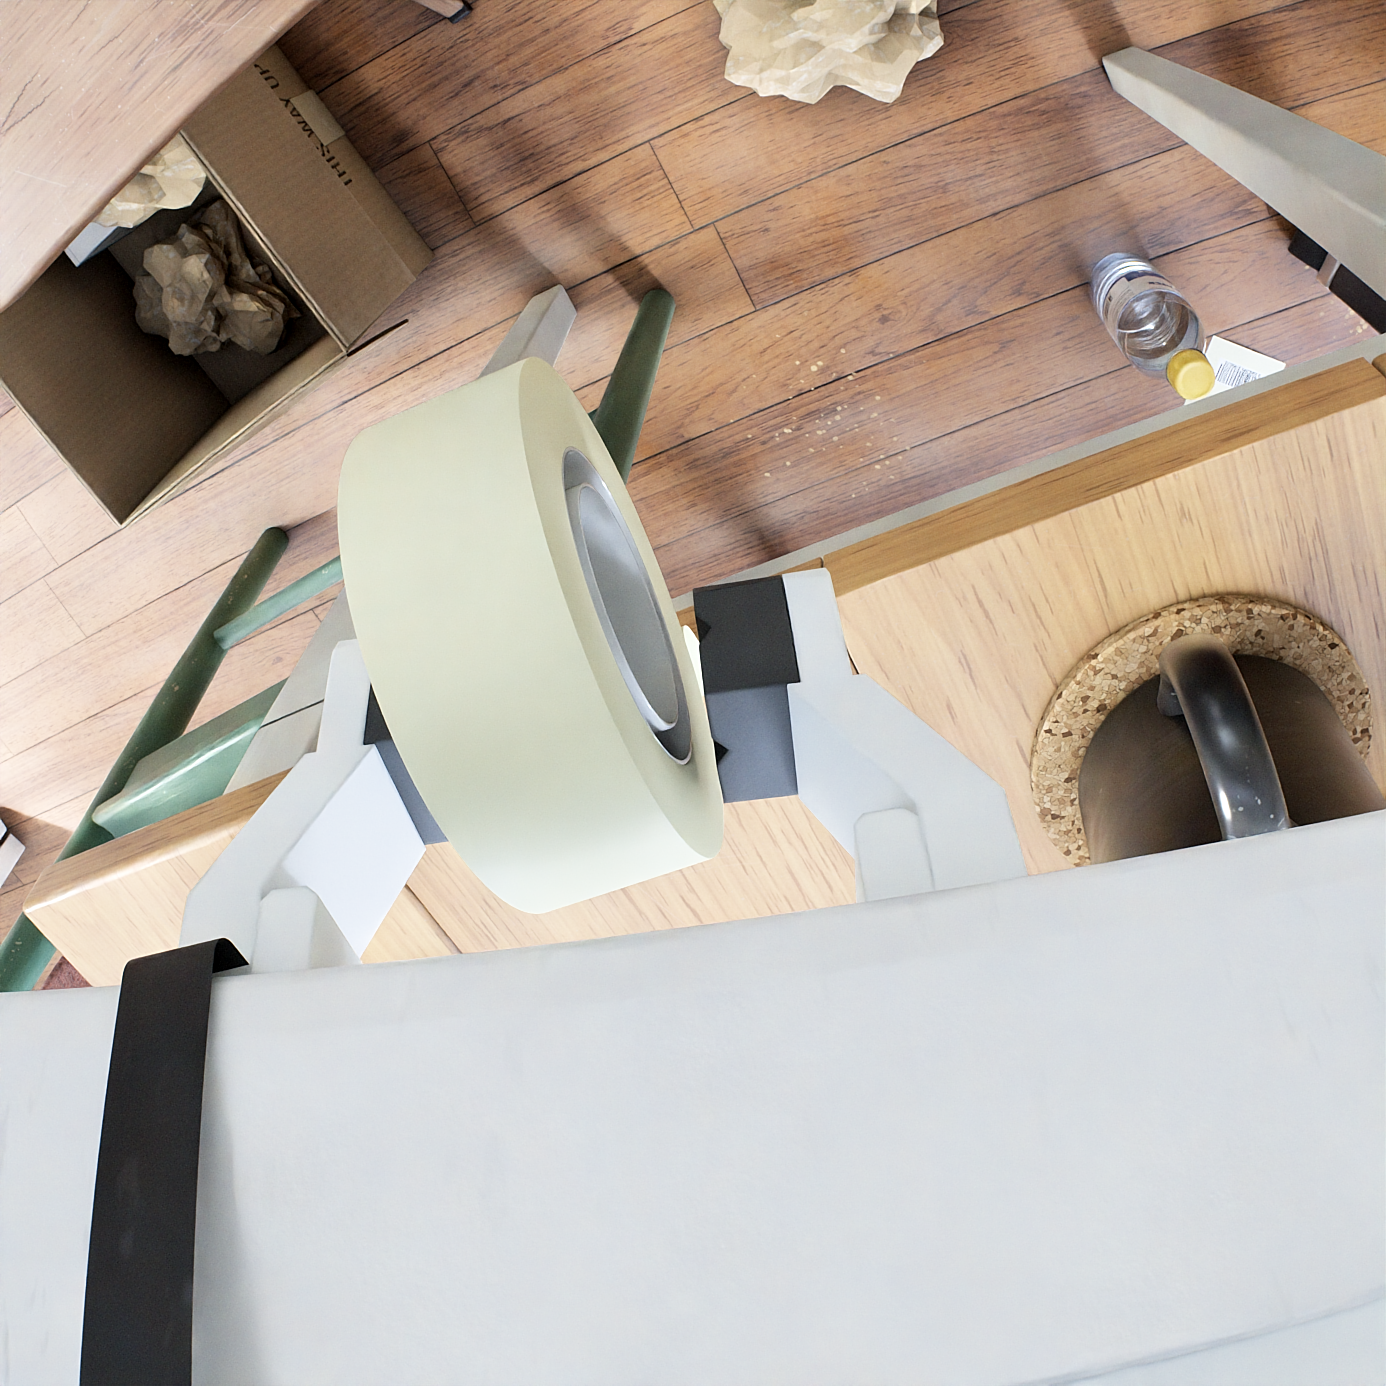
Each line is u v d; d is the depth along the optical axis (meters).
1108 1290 0.072
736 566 1.155
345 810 0.121
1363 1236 0.070
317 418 1.097
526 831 0.113
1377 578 0.295
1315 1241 0.071
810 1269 0.076
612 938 0.096
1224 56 0.850
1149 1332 0.069
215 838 0.378
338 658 0.132
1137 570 0.301
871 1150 0.081
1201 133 0.657
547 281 1.012
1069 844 0.345
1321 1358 0.068
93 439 0.905
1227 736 0.231
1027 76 0.882
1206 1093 0.079
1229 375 1.003
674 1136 0.083
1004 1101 0.082
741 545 1.142
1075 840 0.344
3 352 0.844
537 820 0.112
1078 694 0.316
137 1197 0.079
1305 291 0.953
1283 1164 0.075
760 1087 0.085
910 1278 0.075
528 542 0.106
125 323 0.991
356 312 0.826
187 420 1.022
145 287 0.968
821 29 0.808
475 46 0.900
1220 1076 0.080
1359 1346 0.068
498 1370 0.074
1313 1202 0.073
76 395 0.904
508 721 0.108
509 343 0.906
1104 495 0.292
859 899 0.111
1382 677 0.312
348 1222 0.081
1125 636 0.307
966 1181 0.078
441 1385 0.073
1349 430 0.274
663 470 1.105
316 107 0.915
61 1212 0.083
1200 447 0.288
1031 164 0.922
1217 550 0.296
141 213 0.841
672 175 0.954
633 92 0.916
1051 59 0.871
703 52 0.894
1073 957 0.088
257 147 0.784
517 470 0.108
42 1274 0.080
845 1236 0.077
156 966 0.097
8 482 1.153
